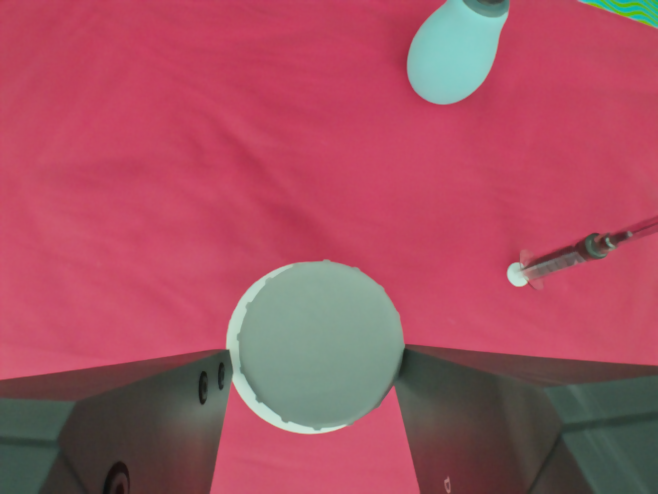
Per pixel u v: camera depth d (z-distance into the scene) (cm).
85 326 22.3
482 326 25.0
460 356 8.4
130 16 28.2
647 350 25.9
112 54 27.1
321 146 27.0
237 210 25.2
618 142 30.4
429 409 9.0
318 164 26.6
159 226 24.3
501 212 27.3
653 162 30.4
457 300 25.3
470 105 29.4
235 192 25.4
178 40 28.0
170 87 26.9
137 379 6.0
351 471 21.9
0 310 21.9
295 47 28.9
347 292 11.3
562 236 27.4
